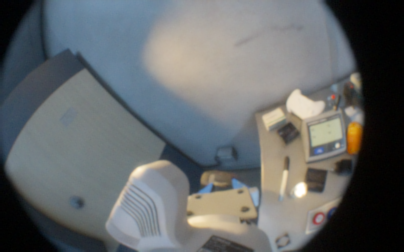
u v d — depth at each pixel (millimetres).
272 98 347
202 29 277
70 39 406
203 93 463
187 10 240
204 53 337
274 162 228
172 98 545
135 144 665
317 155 109
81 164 378
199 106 525
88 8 244
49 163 235
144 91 573
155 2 234
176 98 536
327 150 85
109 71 541
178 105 567
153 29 316
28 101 187
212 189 130
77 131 416
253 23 201
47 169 213
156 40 348
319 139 116
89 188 356
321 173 79
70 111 406
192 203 78
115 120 611
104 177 446
